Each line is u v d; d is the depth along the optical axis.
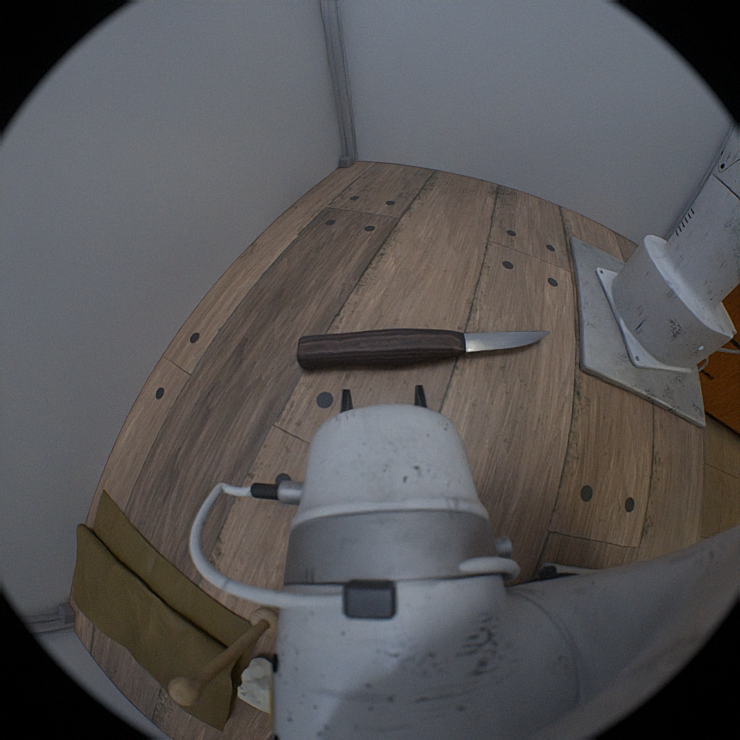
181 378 0.208
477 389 0.185
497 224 0.278
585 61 0.105
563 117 0.190
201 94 0.126
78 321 0.124
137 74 0.065
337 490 0.084
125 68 0.053
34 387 0.092
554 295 0.222
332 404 0.188
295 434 0.179
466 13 0.116
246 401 0.194
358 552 0.055
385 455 0.092
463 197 0.310
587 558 0.116
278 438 0.179
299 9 0.119
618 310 0.189
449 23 0.137
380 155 0.370
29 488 0.080
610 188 0.232
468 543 0.058
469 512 0.068
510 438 0.166
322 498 0.083
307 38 0.164
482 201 0.305
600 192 0.247
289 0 0.100
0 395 0.061
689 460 0.125
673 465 0.129
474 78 0.200
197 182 0.183
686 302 0.112
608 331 0.189
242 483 0.164
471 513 0.068
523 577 0.120
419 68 0.213
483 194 0.315
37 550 0.070
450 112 0.261
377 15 0.147
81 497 0.136
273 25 0.119
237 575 0.132
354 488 0.083
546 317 0.210
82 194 0.089
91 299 0.131
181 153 0.150
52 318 0.100
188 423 0.187
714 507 0.525
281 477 0.166
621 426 0.156
